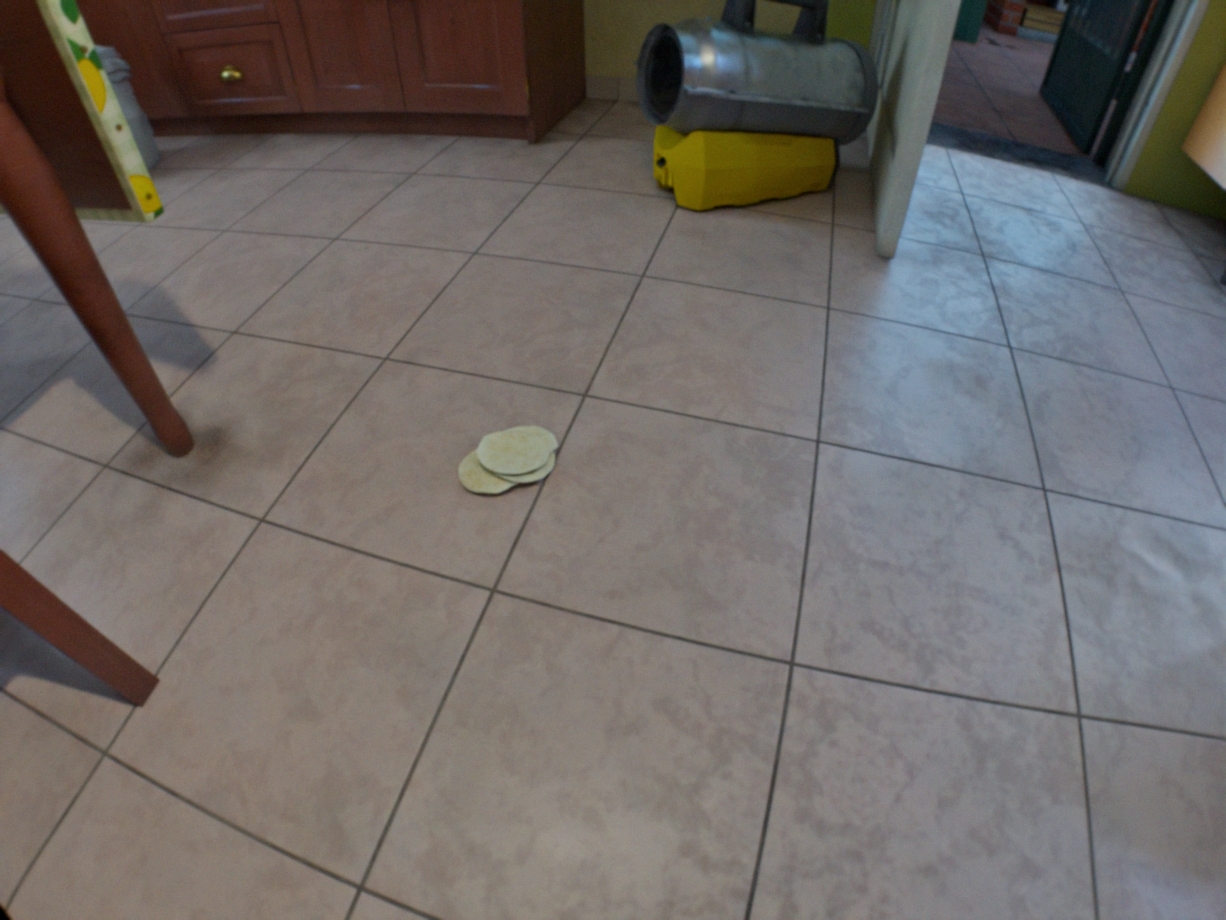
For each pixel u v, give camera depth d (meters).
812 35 1.157
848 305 1.077
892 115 1.287
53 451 0.839
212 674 0.615
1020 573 0.706
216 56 1.545
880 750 0.573
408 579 0.707
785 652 0.649
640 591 0.700
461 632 0.664
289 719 0.588
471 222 1.277
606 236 1.229
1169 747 0.546
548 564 0.723
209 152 1.689
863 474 0.815
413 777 0.557
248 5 1.420
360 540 0.742
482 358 0.972
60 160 0.604
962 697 0.605
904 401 0.911
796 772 0.563
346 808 0.533
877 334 1.022
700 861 0.510
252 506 0.774
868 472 0.817
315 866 0.494
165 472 0.812
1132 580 0.691
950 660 0.635
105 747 0.548
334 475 0.811
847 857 0.506
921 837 0.513
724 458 0.833
